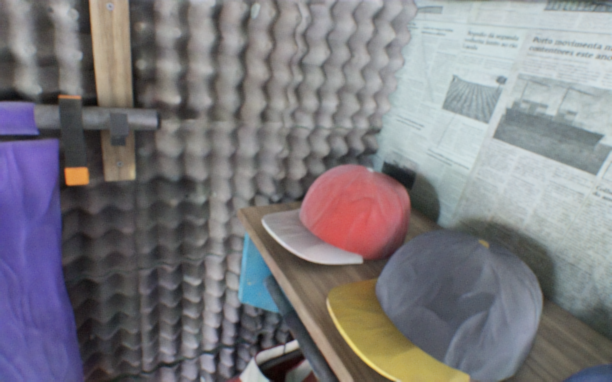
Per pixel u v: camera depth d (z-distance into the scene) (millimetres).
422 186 703
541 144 504
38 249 459
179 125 572
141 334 739
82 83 476
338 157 784
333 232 502
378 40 697
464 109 609
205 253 723
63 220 559
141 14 481
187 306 770
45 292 490
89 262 624
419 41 686
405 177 741
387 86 750
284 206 631
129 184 571
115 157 514
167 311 744
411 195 730
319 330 381
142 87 519
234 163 668
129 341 722
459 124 620
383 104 767
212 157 655
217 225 711
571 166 473
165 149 576
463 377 344
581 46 455
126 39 455
